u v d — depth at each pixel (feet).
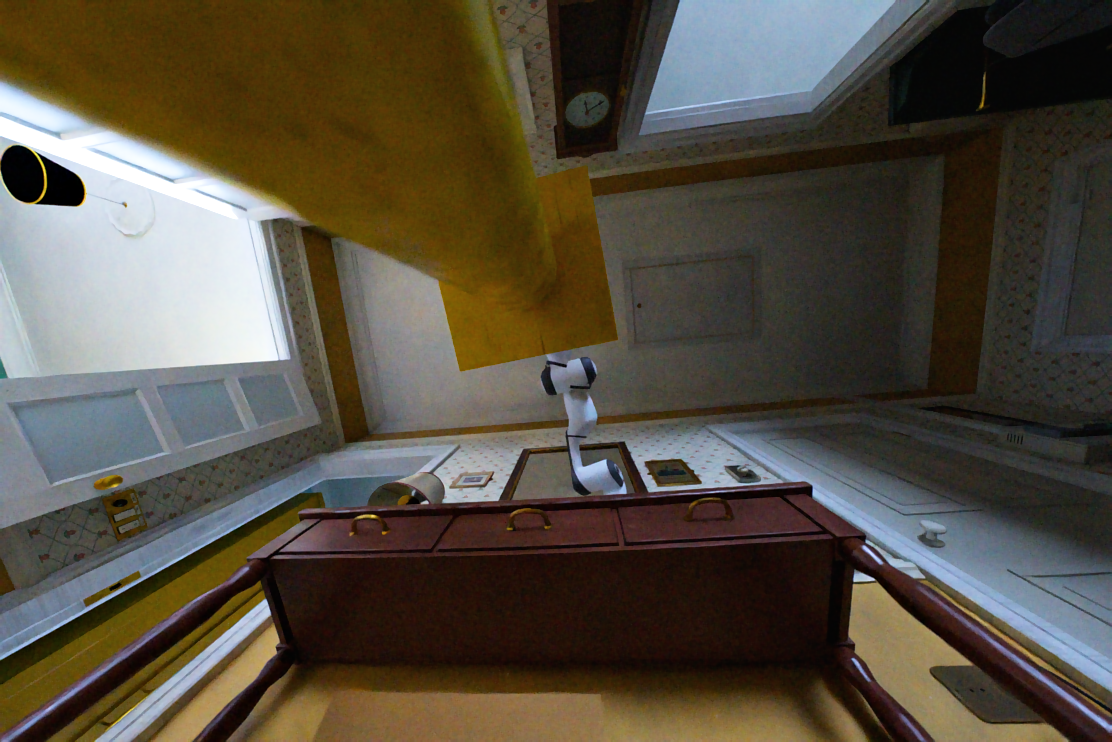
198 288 9.289
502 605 1.874
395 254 0.607
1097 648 1.716
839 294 7.877
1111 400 4.880
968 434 4.774
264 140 0.262
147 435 4.049
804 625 1.737
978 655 1.027
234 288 9.192
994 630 1.881
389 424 9.400
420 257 0.631
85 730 3.889
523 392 9.015
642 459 5.285
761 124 5.226
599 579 1.788
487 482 4.961
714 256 7.935
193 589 5.197
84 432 3.522
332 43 0.224
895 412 6.201
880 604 2.158
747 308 8.129
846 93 4.614
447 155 0.397
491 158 0.484
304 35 0.209
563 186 1.739
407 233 0.506
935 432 4.803
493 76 0.399
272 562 1.968
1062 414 5.136
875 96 4.790
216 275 9.168
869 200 7.447
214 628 5.418
